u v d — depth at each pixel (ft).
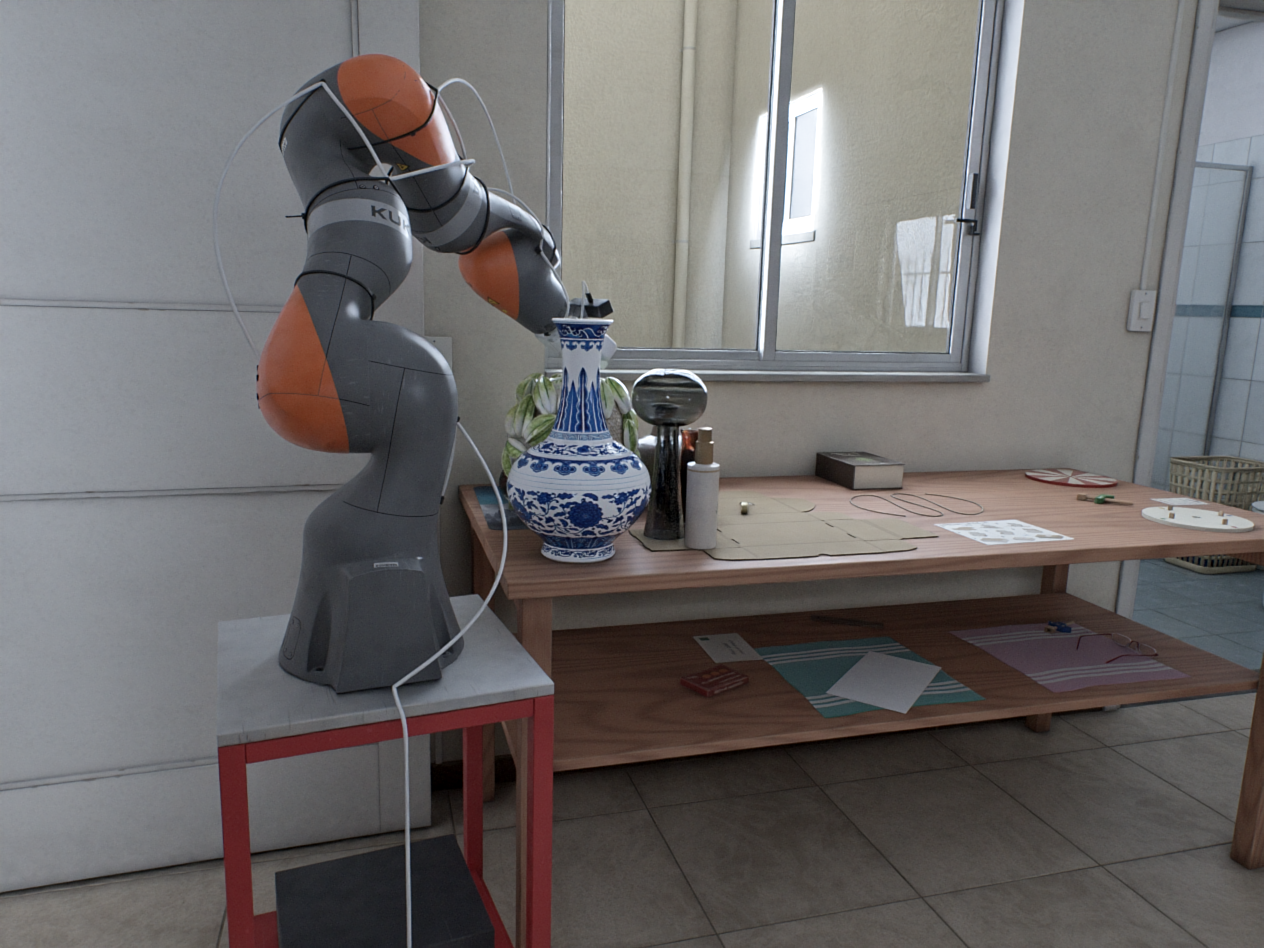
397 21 5.633
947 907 6.000
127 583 5.778
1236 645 11.048
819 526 5.763
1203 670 6.559
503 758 7.327
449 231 4.673
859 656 6.615
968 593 8.370
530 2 6.342
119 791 5.963
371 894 4.332
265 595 6.060
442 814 6.903
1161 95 7.949
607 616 7.382
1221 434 15.072
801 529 5.669
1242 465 14.729
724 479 7.311
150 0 5.243
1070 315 8.110
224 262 5.612
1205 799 7.465
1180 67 7.951
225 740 3.265
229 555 5.941
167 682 5.967
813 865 6.407
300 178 4.043
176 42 5.320
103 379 5.489
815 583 7.881
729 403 7.336
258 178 5.586
